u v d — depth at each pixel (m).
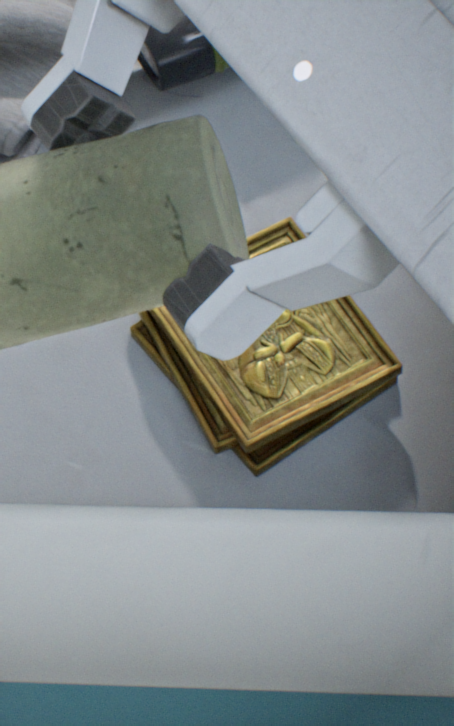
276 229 0.787
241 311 0.445
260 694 0.304
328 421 0.751
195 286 0.447
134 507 0.418
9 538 0.415
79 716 0.305
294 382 0.750
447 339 0.772
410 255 0.409
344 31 0.430
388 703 0.301
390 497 0.738
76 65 0.482
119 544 0.411
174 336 0.764
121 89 0.494
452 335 0.772
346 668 0.392
